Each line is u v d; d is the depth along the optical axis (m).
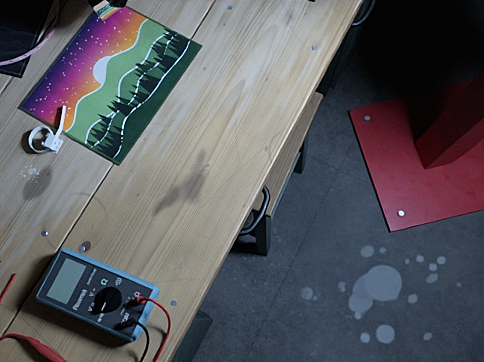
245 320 1.524
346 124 1.699
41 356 0.653
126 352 0.651
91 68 0.768
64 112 0.744
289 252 1.579
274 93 0.751
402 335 1.502
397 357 1.485
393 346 1.494
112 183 0.717
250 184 0.711
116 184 0.716
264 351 1.498
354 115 1.690
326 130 1.694
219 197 0.707
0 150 0.735
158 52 0.773
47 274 0.653
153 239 0.692
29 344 0.650
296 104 0.745
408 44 1.778
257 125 0.737
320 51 0.769
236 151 0.726
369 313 1.522
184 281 0.675
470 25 1.793
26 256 0.690
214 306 1.538
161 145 0.731
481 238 1.578
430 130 1.516
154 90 0.755
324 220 1.606
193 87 0.757
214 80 0.759
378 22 1.807
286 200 1.628
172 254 0.685
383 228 1.594
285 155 1.081
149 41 0.779
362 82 1.742
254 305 1.536
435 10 1.814
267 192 0.811
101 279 0.651
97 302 0.639
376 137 1.666
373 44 1.782
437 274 1.550
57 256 0.660
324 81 1.633
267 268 1.567
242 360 1.493
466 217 1.598
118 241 0.692
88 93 0.756
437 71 1.746
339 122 1.702
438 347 1.491
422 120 1.679
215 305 1.539
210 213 0.700
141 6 0.799
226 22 0.787
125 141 0.733
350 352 1.492
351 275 1.555
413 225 1.579
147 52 0.773
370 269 1.559
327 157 1.667
